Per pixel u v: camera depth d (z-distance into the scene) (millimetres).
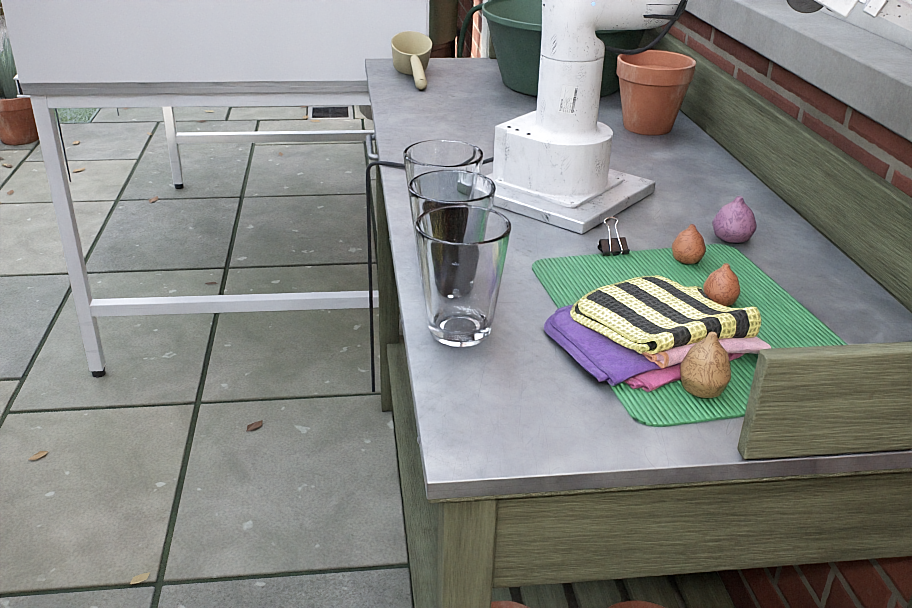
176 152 3381
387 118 1493
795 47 1126
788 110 1250
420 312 926
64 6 1853
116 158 3735
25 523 1853
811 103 1188
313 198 3399
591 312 867
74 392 2262
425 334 888
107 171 3602
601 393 805
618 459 723
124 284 2768
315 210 3300
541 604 1436
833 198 1089
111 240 3041
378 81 1691
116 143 3896
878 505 801
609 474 712
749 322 835
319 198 3400
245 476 1996
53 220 3175
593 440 745
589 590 1464
